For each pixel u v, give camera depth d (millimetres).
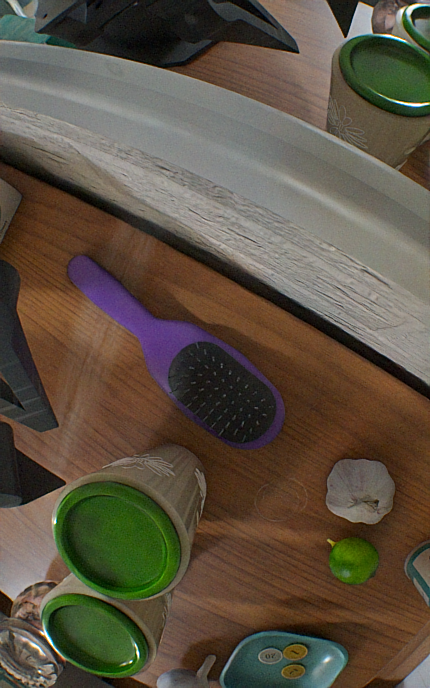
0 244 358
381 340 288
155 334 320
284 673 302
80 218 350
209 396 297
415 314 185
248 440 306
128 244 344
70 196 354
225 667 292
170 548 188
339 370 323
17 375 132
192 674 297
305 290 292
